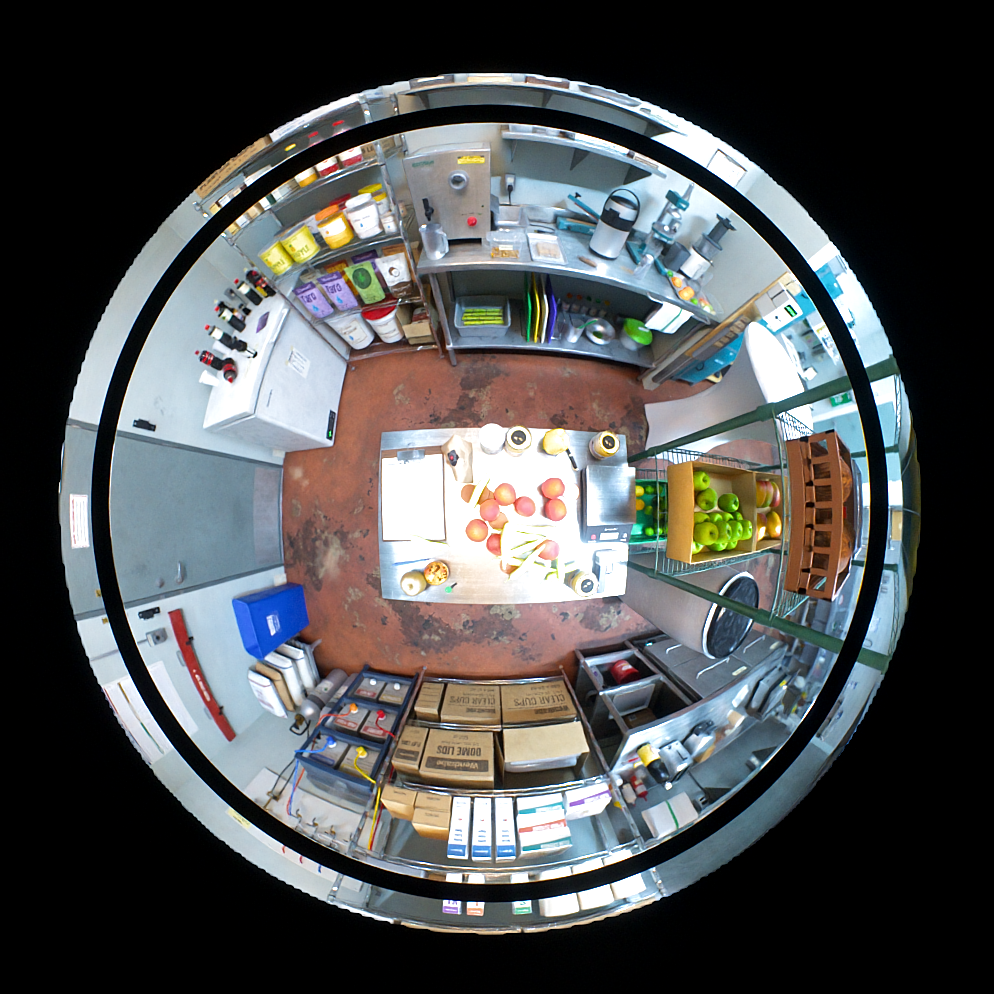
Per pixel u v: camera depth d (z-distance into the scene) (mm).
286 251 427
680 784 424
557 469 675
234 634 872
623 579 667
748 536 443
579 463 675
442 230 527
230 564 972
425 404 1547
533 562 645
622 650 1507
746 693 608
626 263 659
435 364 1554
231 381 656
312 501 1531
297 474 1535
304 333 966
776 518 506
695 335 880
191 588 619
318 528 1526
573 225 617
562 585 667
